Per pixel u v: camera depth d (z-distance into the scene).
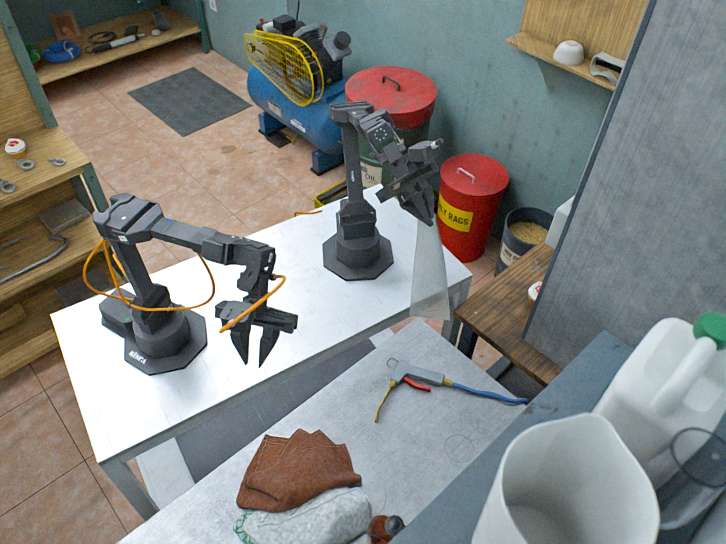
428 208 1.121
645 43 0.895
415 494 1.170
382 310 1.489
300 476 1.110
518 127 2.471
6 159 1.940
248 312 0.869
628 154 1.016
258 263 0.963
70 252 2.131
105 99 3.824
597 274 1.212
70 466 2.064
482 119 2.607
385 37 2.824
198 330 1.424
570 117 2.245
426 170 1.157
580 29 2.010
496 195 2.495
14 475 2.034
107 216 1.065
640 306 1.165
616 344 0.784
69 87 3.931
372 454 1.229
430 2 2.494
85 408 1.278
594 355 0.771
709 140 0.894
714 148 0.894
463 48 2.483
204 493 1.164
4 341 2.275
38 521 1.925
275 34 2.938
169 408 1.283
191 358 1.366
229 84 3.977
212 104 3.783
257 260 0.962
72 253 2.128
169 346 1.340
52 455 2.091
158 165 3.321
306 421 1.281
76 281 2.452
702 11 0.809
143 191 3.156
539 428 0.496
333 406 1.308
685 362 0.499
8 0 3.737
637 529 0.466
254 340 1.417
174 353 1.365
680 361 0.549
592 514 0.548
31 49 3.671
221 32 4.092
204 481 1.181
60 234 2.198
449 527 0.613
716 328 0.541
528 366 1.461
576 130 2.254
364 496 1.126
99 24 4.187
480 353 2.442
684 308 1.085
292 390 1.942
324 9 3.076
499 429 1.274
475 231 2.634
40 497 1.982
